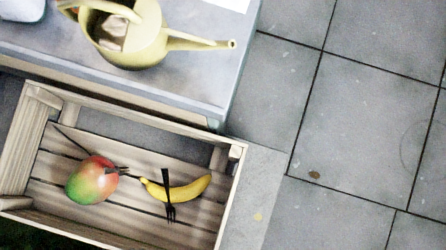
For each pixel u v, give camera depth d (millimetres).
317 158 1989
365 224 1971
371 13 2031
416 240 1967
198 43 1011
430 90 2009
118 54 980
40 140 1491
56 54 1103
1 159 1268
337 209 1975
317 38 2023
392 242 1967
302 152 1991
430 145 1994
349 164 1988
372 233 1969
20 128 1313
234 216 1476
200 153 1489
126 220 1461
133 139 1492
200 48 1011
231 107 1870
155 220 1461
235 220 1476
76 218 1461
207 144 1491
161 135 1493
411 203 1978
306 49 2020
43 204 1463
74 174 1393
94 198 1395
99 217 1461
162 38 1017
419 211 1975
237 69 1101
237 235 1473
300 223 1971
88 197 1390
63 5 971
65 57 1102
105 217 1461
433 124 2000
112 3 919
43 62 1049
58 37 1105
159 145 1490
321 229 1970
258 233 1473
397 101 2005
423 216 1976
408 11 2032
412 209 1976
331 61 2017
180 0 1112
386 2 2034
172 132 1471
